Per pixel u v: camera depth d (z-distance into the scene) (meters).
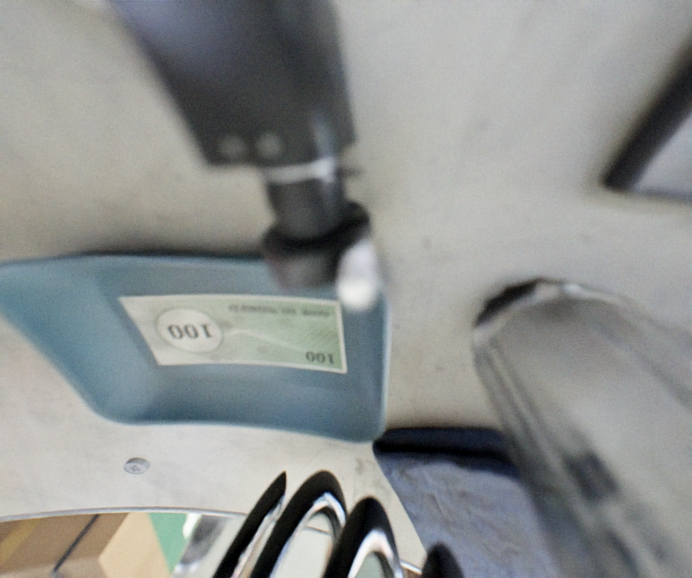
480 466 0.127
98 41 0.074
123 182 0.097
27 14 0.074
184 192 0.096
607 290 0.088
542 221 0.080
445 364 0.121
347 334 0.117
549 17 0.057
